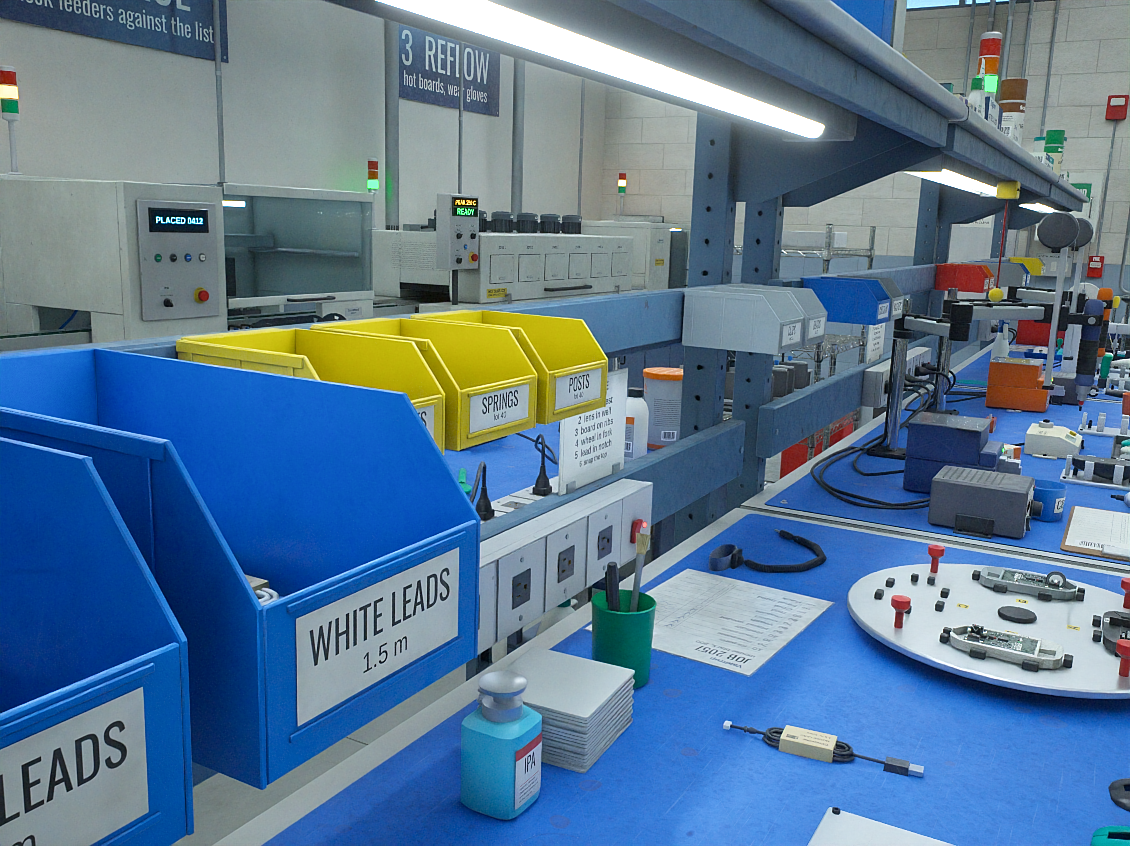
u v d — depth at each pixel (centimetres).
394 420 49.0
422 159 633.9
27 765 28.6
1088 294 366.6
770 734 97.4
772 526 169.4
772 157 156.3
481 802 83.8
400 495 49.6
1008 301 282.0
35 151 415.6
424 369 68.0
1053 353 207.6
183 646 33.0
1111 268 672.6
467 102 665.4
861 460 221.1
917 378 258.6
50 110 419.1
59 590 35.7
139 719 31.8
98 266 358.9
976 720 103.6
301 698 38.3
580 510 114.7
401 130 613.1
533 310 103.1
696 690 108.2
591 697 93.8
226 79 494.9
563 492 119.6
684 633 122.9
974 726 102.3
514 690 83.3
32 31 408.6
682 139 804.1
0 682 38.5
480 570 94.8
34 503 35.6
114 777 31.3
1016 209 474.8
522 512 111.9
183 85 473.8
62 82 422.1
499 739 81.8
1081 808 88.3
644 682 108.6
